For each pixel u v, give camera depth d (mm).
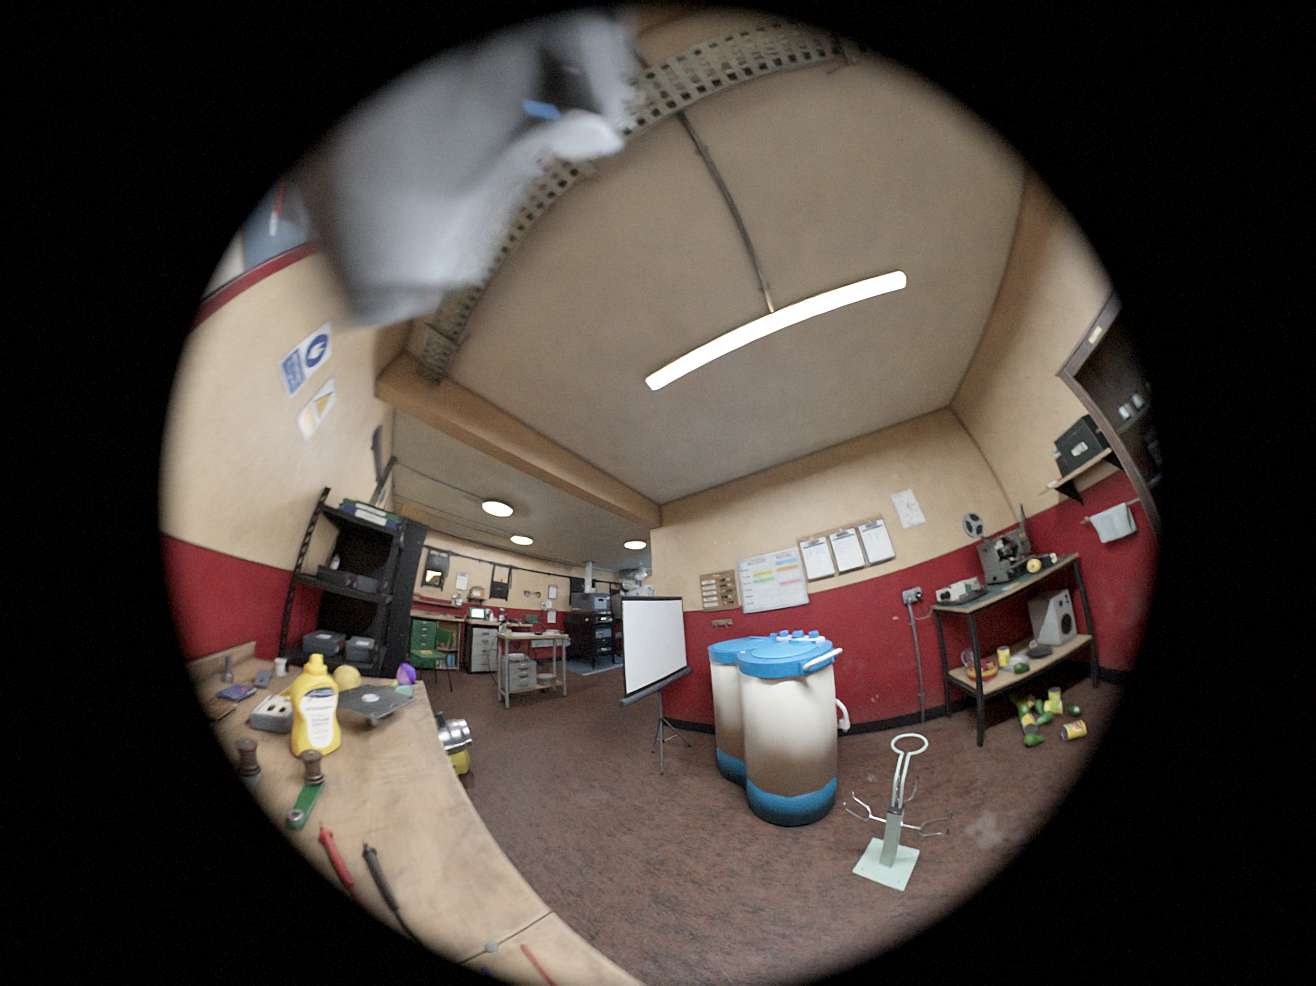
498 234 378
